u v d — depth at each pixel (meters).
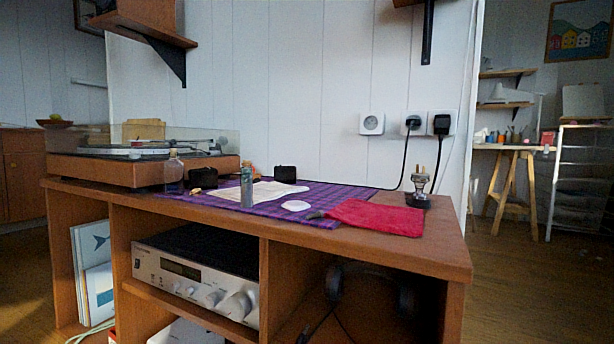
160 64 1.113
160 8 0.873
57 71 2.114
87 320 0.798
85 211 0.828
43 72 2.039
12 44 1.882
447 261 0.284
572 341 0.983
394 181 0.718
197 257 0.551
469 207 2.169
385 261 0.313
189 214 0.464
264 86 0.884
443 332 0.301
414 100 0.678
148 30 0.858
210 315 0.512
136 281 0.625
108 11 0.787
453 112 0.605
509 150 2.247
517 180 2.513
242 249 0.596
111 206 0.597
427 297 0.550
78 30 2.211
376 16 0.704
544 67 2.358
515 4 2.413
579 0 2.206
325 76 0.783
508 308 1.171
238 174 0.895
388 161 0.721
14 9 1.880
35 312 1.073
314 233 0.359
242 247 0.607
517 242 1.961
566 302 1.226
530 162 1.948
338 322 0.451
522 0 2.388
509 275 1.466
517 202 2.146
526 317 1.113
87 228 0.804
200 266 0.518
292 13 0.815
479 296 1.258
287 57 0.836
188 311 0.522
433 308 0.514
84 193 0.628
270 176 0.862
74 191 0.650
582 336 1.010
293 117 0.844
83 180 0.728
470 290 1.307
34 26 1.977
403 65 0.683
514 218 2.441
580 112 2.049
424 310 0.508
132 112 1.230
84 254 0.796
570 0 2.231
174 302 0.550
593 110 2.019
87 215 0.833
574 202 2.341
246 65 0.911
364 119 0.700
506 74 2.387
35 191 1.762
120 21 0.795
